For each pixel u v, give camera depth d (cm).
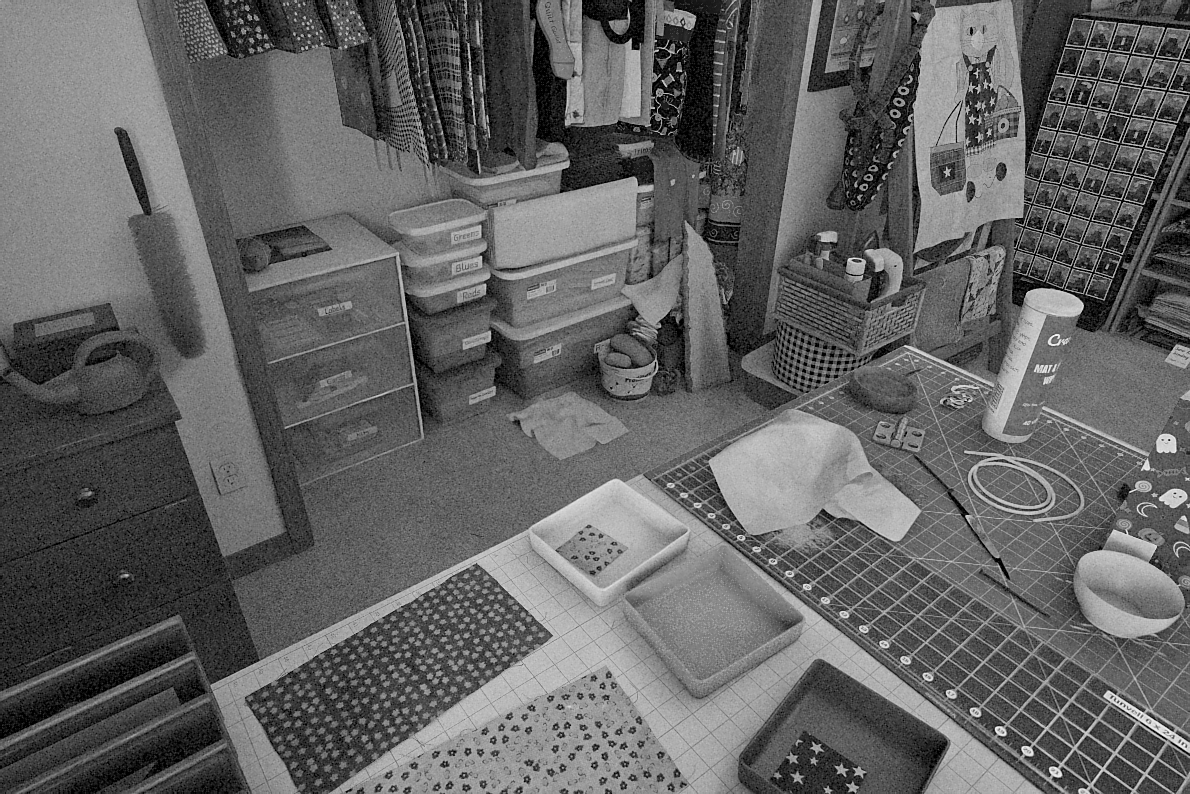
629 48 234.3
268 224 245.2
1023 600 85.3
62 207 148.6
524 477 247.9
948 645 80.5
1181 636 81.6
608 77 230.7
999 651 79.8
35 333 144.8
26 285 150.8
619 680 77.0
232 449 193.2
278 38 180.0
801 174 281.9
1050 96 318.9
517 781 67.9
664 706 74.5
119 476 138.2
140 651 60.7
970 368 307.7
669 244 306.8
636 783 67.9
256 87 225.5
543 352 277.3
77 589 143.0
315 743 71.0
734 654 79.4
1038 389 105.5
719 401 286.4
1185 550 83.8
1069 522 96.6
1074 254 330.3
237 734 71.8
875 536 94.3
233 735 71.7
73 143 145.1
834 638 81.5
